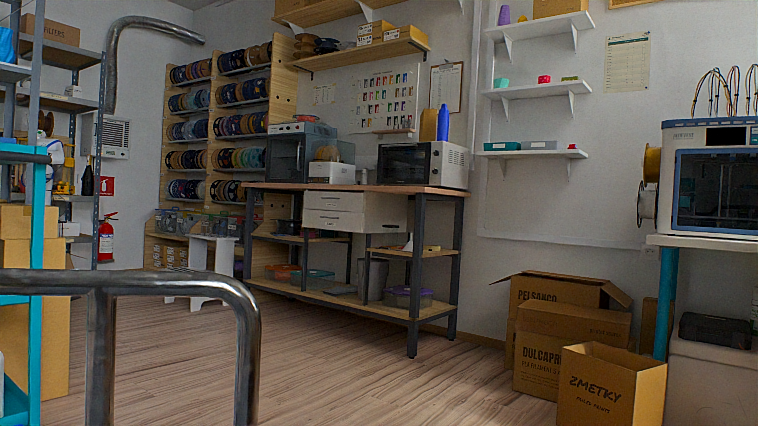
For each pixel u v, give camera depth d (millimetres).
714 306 1996
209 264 3989
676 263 2010
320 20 3431
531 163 2510
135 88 4192
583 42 2352
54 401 1623
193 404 1689
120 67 4070
